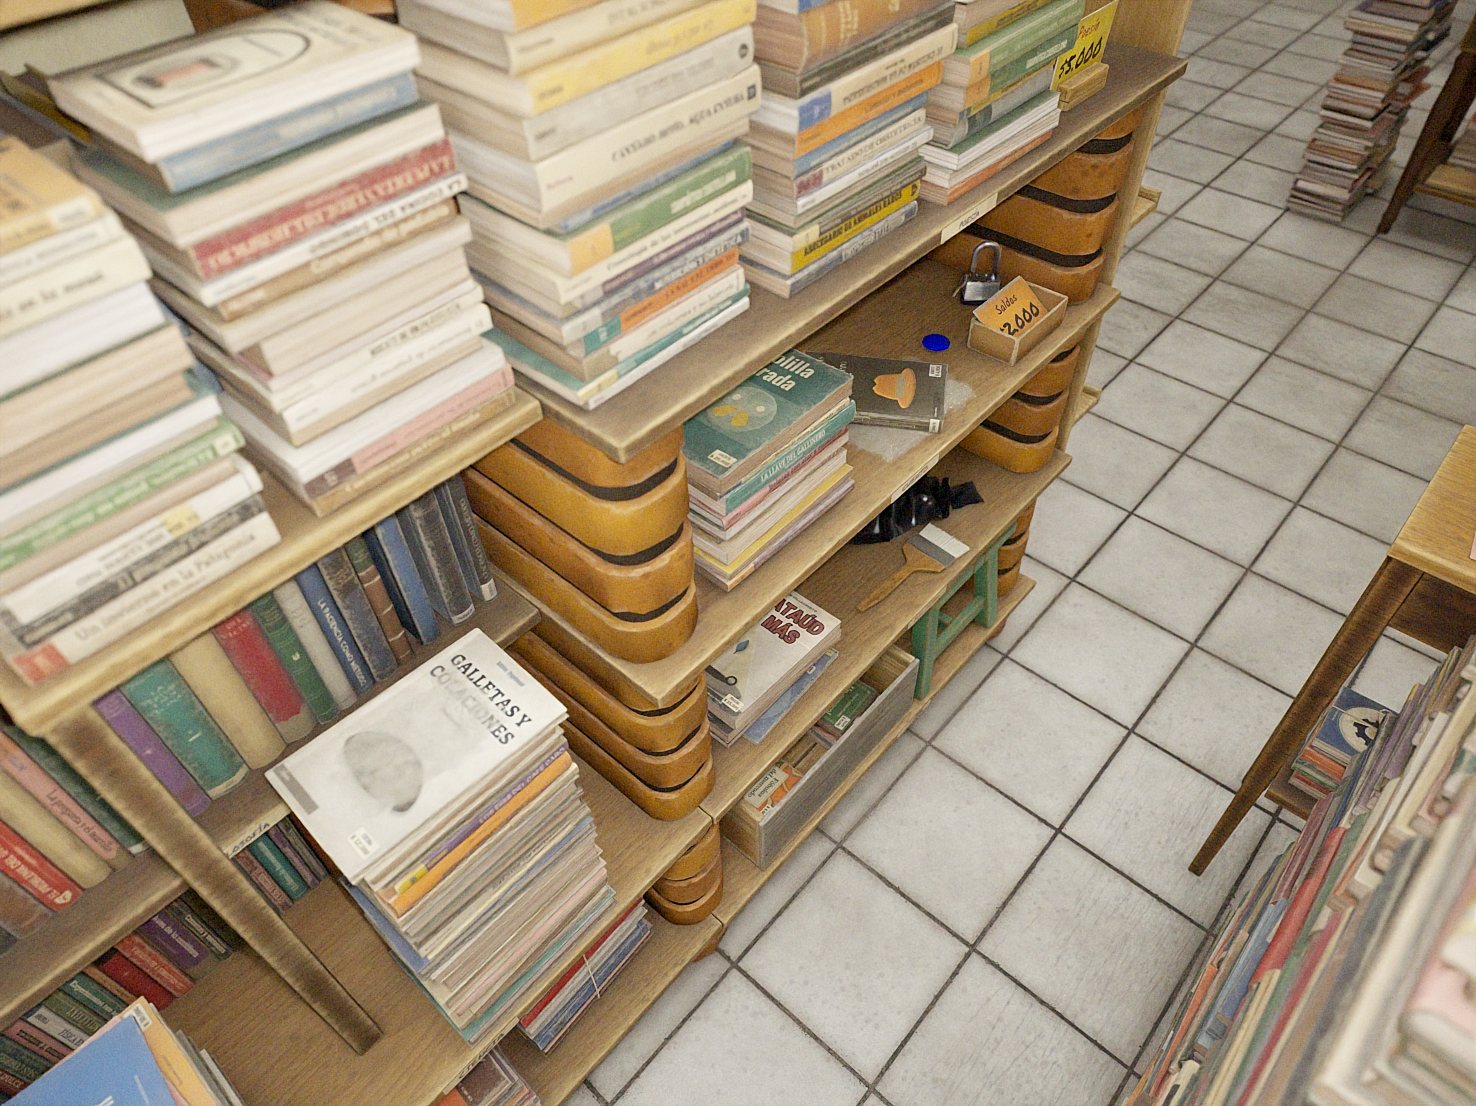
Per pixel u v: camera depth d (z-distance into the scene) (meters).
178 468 0.600
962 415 1.303
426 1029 1.103
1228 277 3.023
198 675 0.847
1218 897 1.675
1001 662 2.028
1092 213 1.370
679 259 0.776
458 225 0.670
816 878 1.714
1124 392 2.640
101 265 0.517
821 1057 1.515
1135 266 3.079
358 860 0.801
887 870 1.722
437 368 0.728
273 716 0.938
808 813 1.610
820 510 1.141
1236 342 2.787
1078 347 1.584
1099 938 1.631
